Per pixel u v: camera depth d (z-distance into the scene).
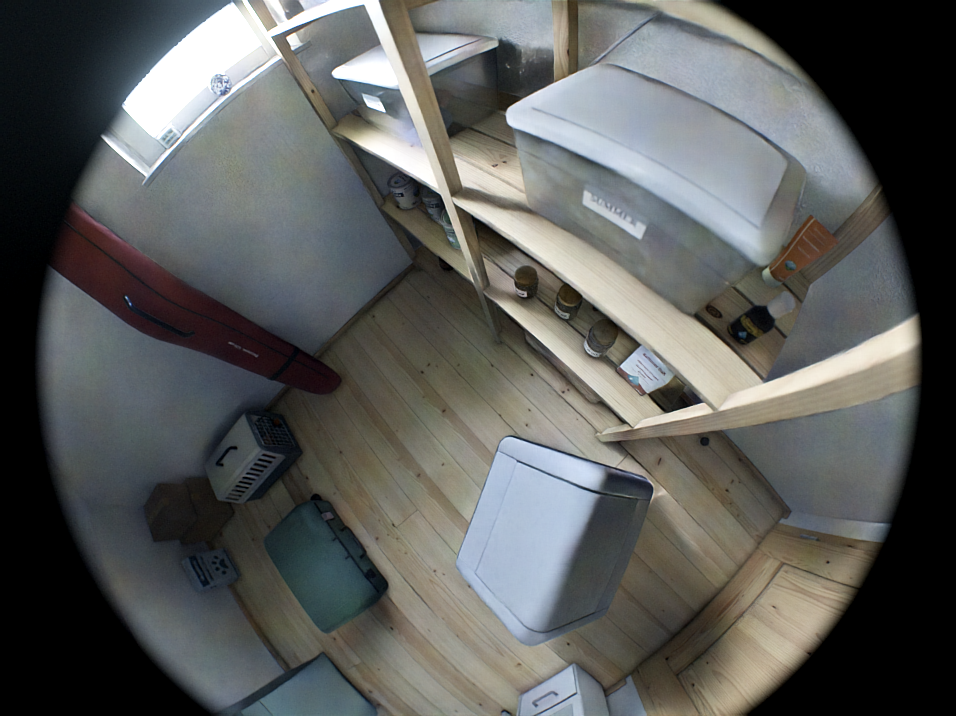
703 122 0.271
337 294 1.390
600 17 0.320
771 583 0.698
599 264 0.456
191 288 0.697
